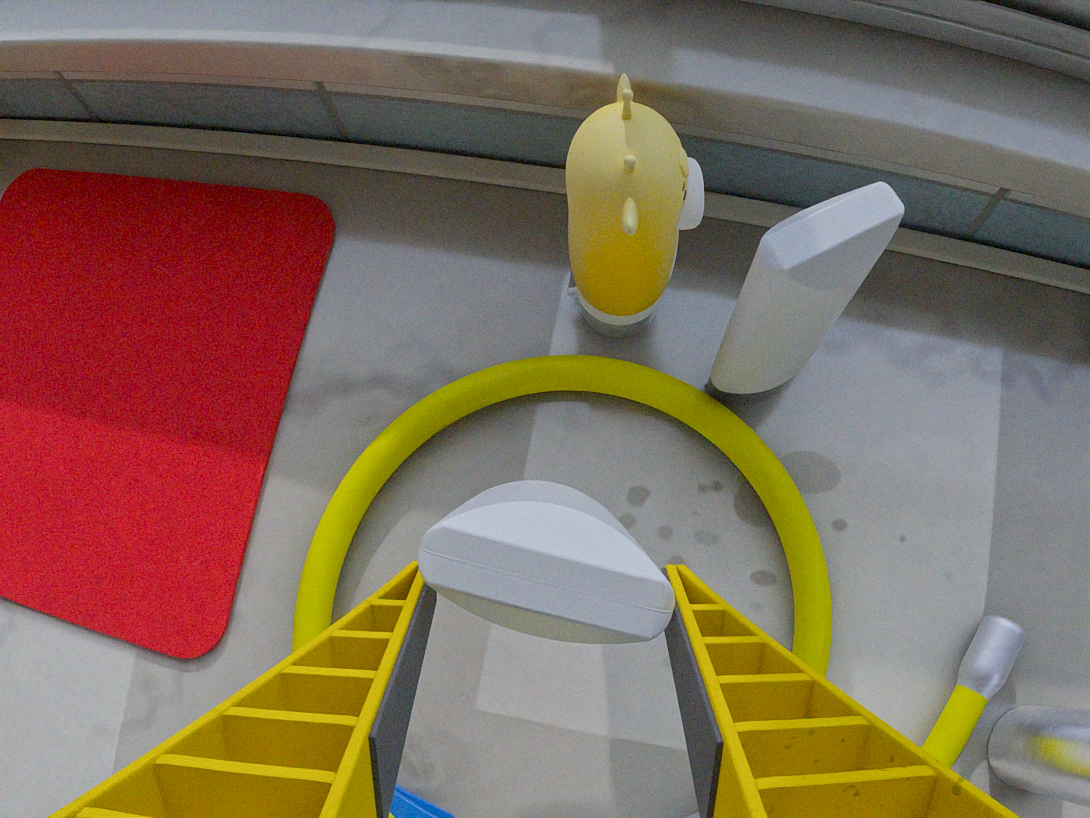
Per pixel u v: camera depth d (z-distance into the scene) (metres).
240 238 0.390
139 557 0.350
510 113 0.360
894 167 0.332
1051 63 0.289
